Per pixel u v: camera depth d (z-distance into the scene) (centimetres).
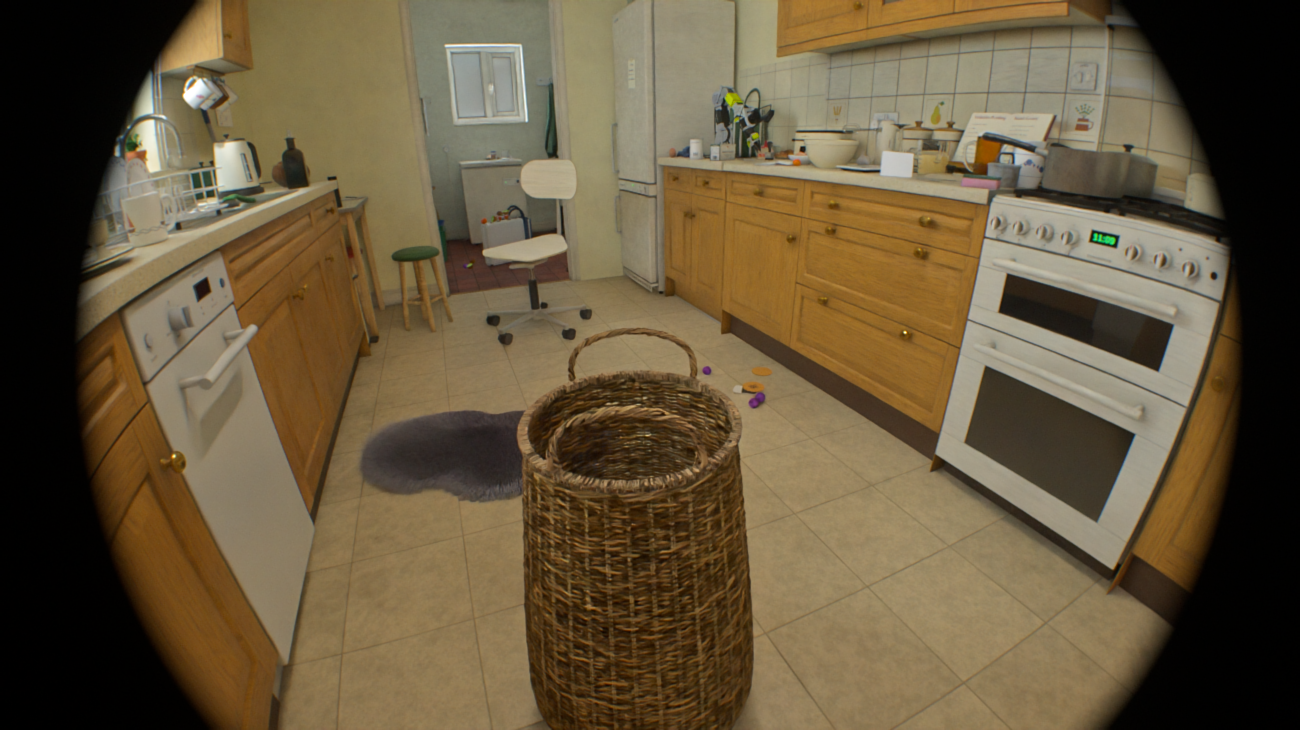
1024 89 159.7
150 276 65.5
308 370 150.4
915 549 132.3
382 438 181.2
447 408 208.7
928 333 154.9
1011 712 88.4
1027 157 136.1
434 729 90.1
